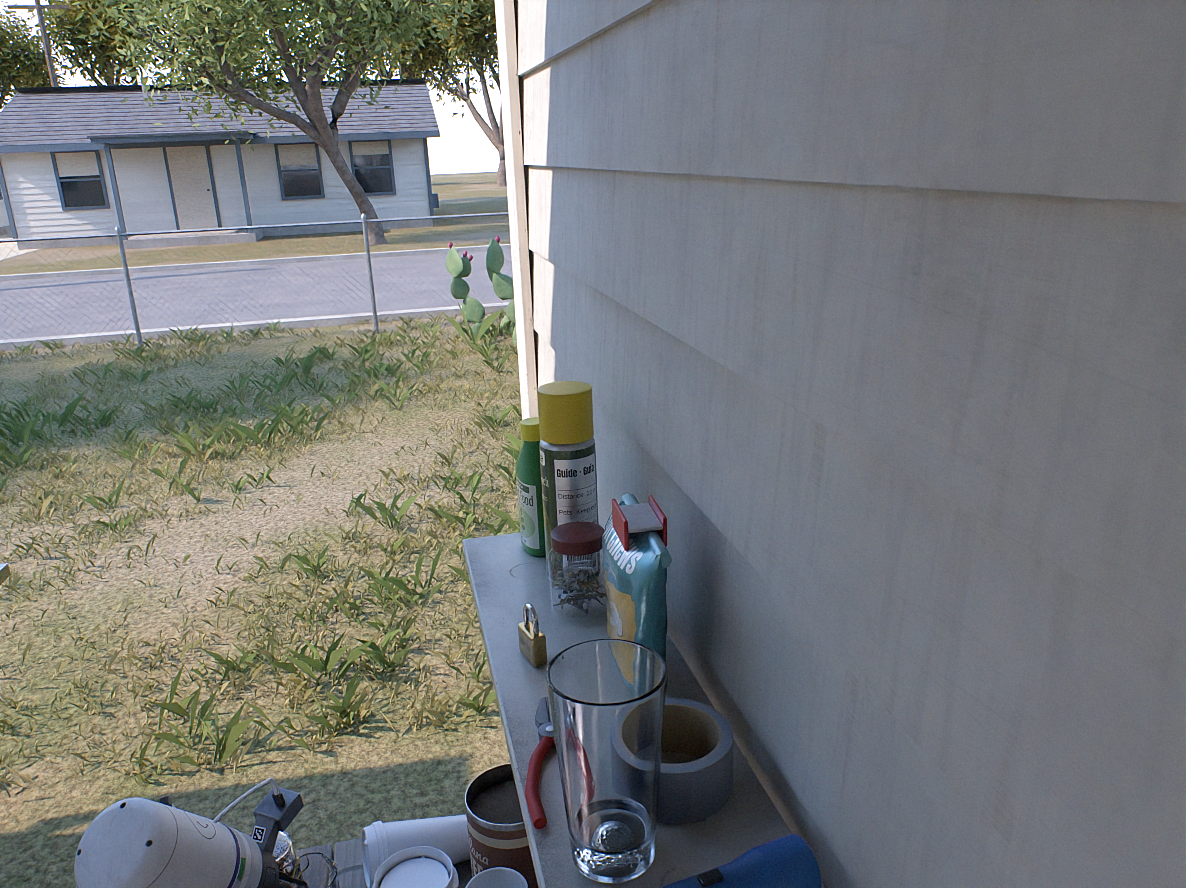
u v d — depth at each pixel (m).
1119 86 0.326
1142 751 0.354
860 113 0.500
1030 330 0.391
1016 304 0.399
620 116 0.985
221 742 2.941
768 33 0.611
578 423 1.035
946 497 0.454
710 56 0.717
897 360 0.493
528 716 0.849
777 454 0.673
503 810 1.251
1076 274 0.364
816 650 0.647
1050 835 0.406
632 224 0.993
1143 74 0.316
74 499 5.250
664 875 0.658
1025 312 0.393
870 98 0.489
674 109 0.808
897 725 0.546
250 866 1.022
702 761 0.703
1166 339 0.323
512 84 1.593
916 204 0.469
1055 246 0.374
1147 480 0.334
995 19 0.389
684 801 0.700
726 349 0.737
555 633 0.992
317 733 2.977
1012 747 0.429
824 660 0.635
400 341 9.329
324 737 3.039
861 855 0.595
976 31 0.402
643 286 0.961
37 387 8.043
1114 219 0.344
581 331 1.316
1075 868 0.392
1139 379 0.335
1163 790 0.345
